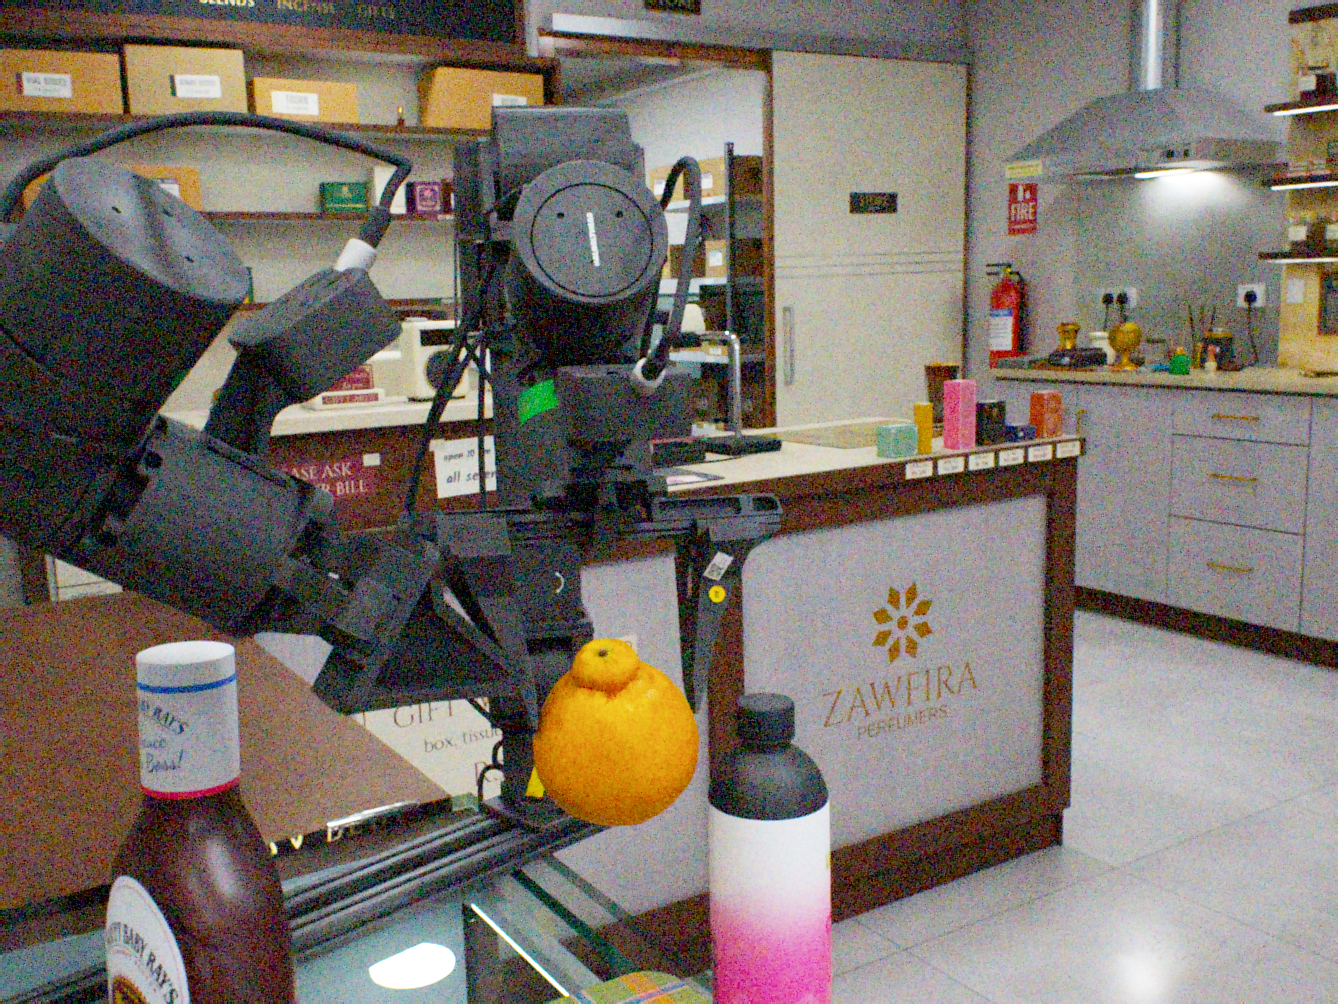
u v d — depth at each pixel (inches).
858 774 99.80
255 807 39.86
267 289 164.04
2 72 138.99
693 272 278.25
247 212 153.76
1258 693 152.19
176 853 21.64
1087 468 185.72
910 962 95.08
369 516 75.08
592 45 184.10
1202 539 171.30
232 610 17.04
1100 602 189.99
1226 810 119.81
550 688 34.25
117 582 16.65
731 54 196.47
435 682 17.85
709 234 290.82
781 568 93.23
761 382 271.15
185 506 16.23
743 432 118.32
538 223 19.90
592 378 18.67
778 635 93.88
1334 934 96.67
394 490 75.67
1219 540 169.18
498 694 18.50
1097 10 197.66
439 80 164.65
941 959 95.37
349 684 16.03
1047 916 101.24
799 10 202.31
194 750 21.80
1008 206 216.59
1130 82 184.19
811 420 211.26
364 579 15.29
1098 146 178.82
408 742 79.42
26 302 14.28
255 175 161.57
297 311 17.08
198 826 21.90
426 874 33.12
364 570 15.93
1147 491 177.64
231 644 58.75
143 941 21.86
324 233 166.92
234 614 17.10
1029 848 112.00
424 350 76.84
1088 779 128.13
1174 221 190.41
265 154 161.89
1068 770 111.59
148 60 146.75
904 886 104.53
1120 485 181.27
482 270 32.38
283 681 52.78
